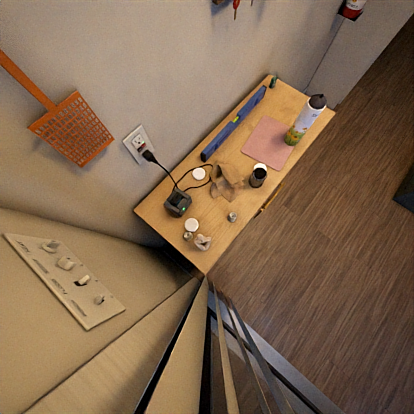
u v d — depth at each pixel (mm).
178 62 455
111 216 647
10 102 269
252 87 879
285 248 1512
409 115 1879
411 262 1479
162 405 141
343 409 1220
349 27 1381
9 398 141
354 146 1779
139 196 708
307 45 1108
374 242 1524
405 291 1419
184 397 192
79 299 282
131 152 517
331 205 1614
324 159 1740
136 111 450
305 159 1741
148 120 499
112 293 379
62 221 488
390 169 1709
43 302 237
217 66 581
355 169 1710
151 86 438
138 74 394
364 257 1490
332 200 1626
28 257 277
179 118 597
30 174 352
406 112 1889
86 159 402
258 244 1521
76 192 464
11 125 286
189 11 394
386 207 1607
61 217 477
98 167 468
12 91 263
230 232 684
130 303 398
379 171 1704
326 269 1465
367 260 1484
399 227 1558
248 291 1422
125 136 472
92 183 486
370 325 1356
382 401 1231
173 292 710
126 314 352
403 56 2108
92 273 387
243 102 851
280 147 779
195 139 767
